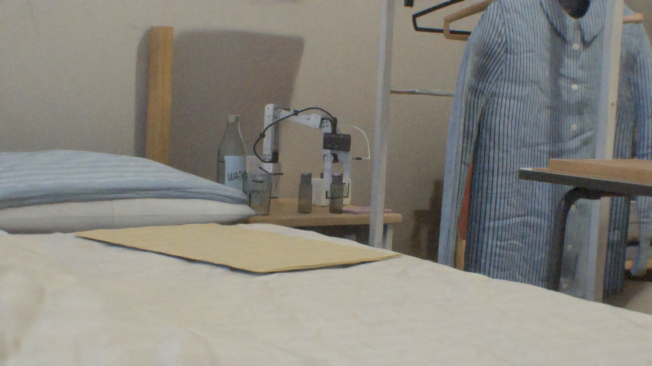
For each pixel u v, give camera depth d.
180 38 3.152
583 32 2.458
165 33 3.050
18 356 1.122
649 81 2.577
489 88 2.371
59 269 1.367
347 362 1.332
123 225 2.515
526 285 1.932
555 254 2.153
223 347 1.242
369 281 1.902
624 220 2.621
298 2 3.346
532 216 2.423
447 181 2.352
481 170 2.382
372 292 1.801
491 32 2.340
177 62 3.155
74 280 1.338
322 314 1.610
